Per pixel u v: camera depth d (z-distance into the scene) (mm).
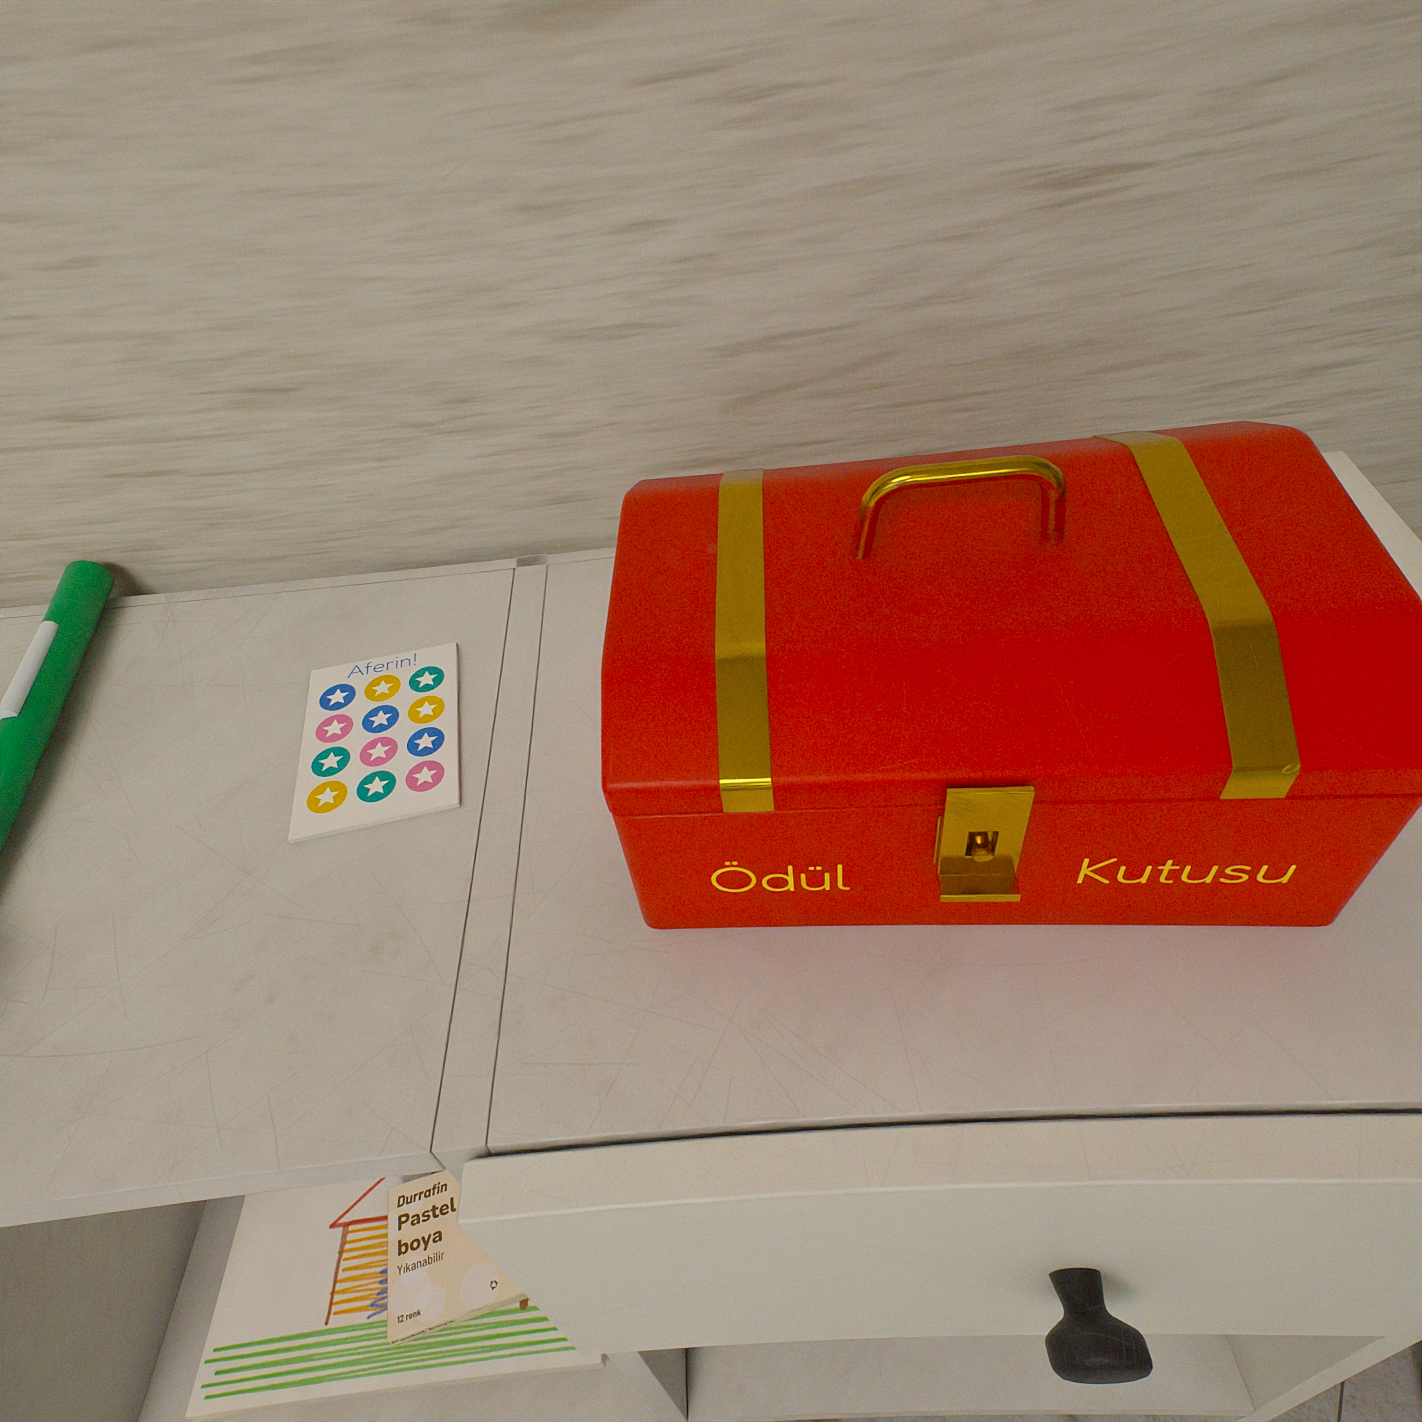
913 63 377
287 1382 751
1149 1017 322
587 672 455
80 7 361
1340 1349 572
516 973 357
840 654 296
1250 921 333
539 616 486
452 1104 329
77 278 427
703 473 502
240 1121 335
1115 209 418
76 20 364
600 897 373
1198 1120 303
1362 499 468
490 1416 736
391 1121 328
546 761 422
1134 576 300
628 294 433
